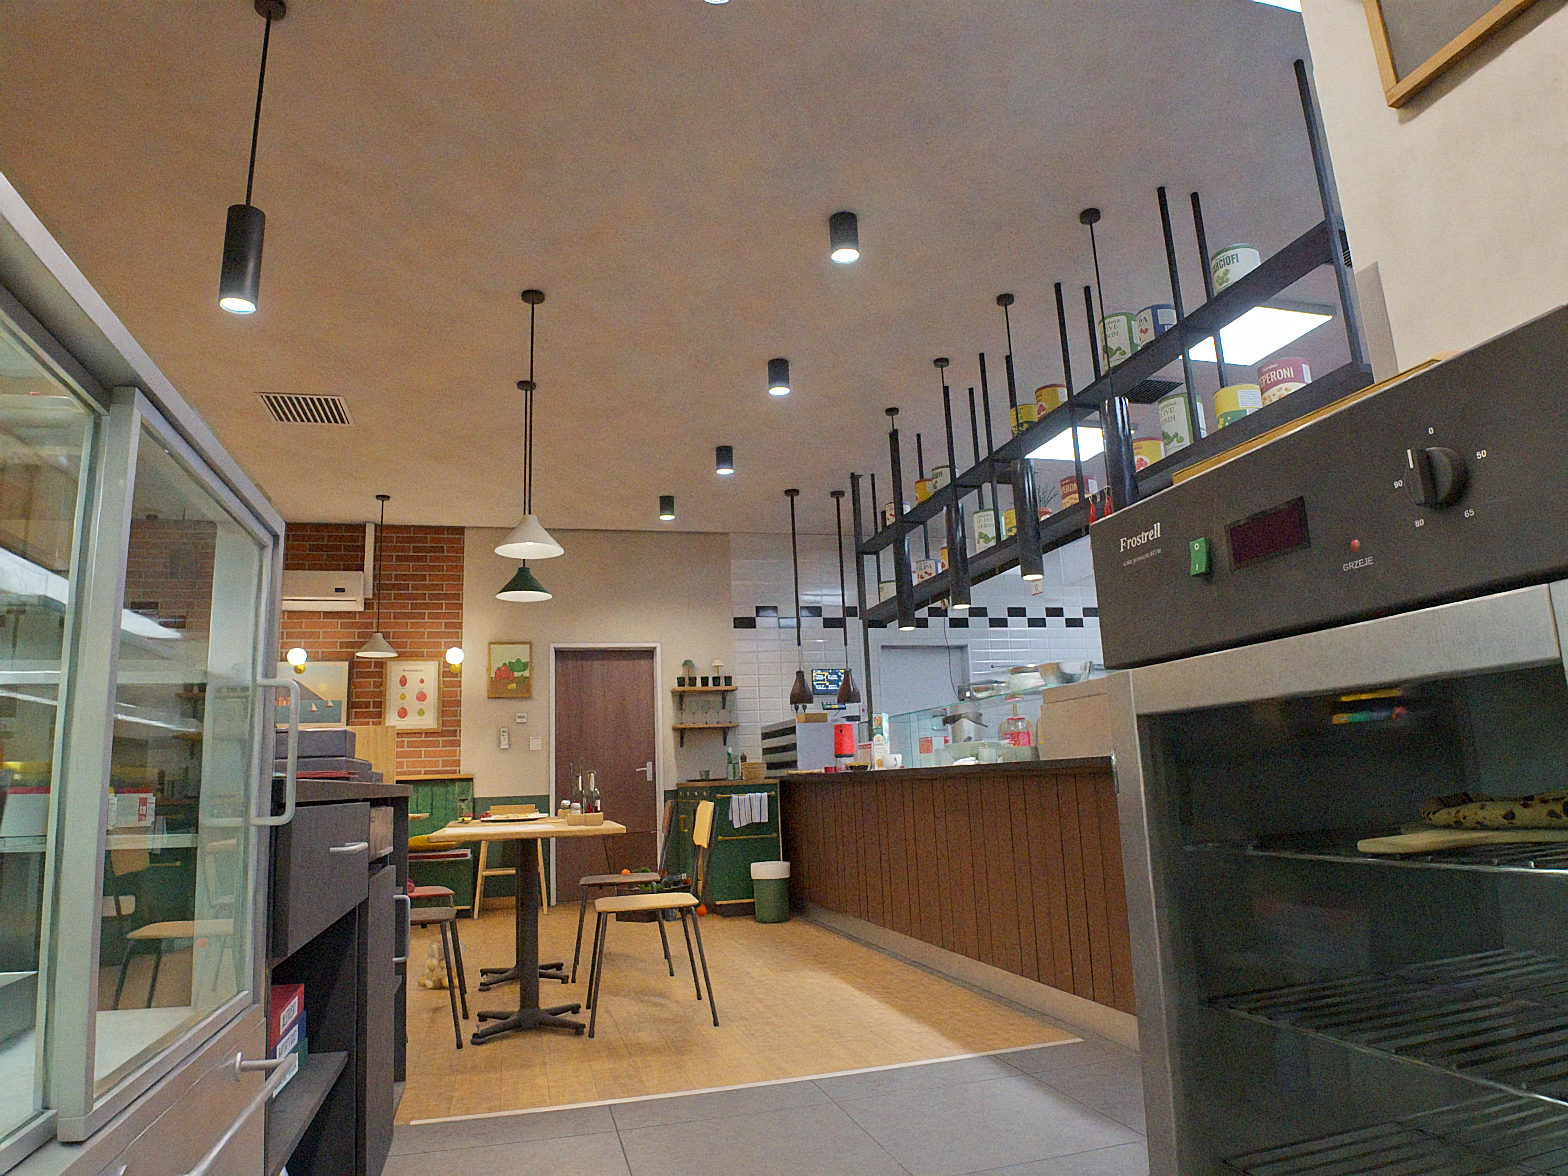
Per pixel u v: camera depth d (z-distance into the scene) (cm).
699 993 404.9
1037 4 271.6
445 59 282.4
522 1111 268.6
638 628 814.1
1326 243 296.0
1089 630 928.3
